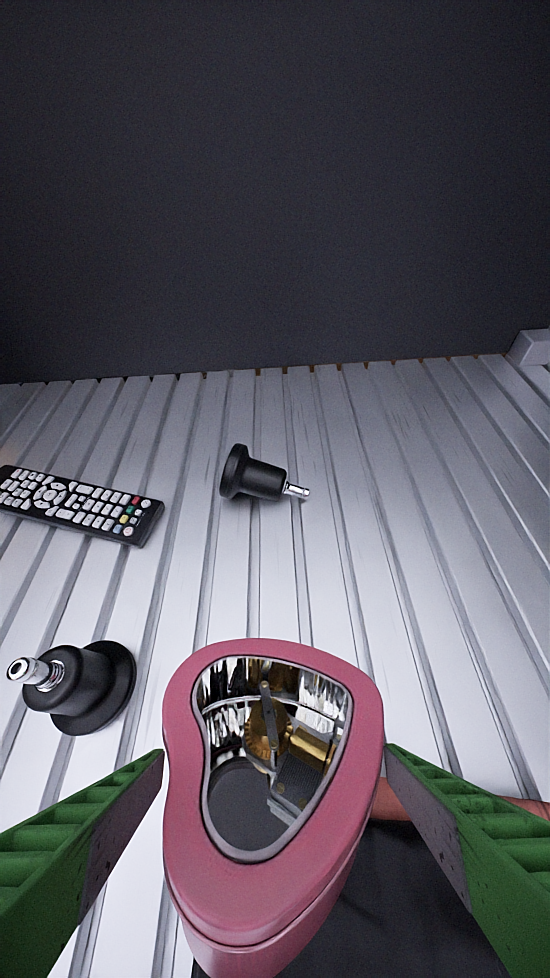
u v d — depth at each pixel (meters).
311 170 0.311
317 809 0.108
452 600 0.264
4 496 0.314
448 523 0.296
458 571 0.267
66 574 0.284
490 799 0.089
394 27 0.248
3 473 0.334
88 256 0.361
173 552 0.292
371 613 0.250
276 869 0.095
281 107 0.279
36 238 0.347
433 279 0.390
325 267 0.376
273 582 0.270
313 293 0.399
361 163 0.308
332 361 0.474
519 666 0.222
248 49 0.254
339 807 0.109
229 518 0.313
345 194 0.325
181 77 0.264
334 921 0.143
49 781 0.198
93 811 0.087
